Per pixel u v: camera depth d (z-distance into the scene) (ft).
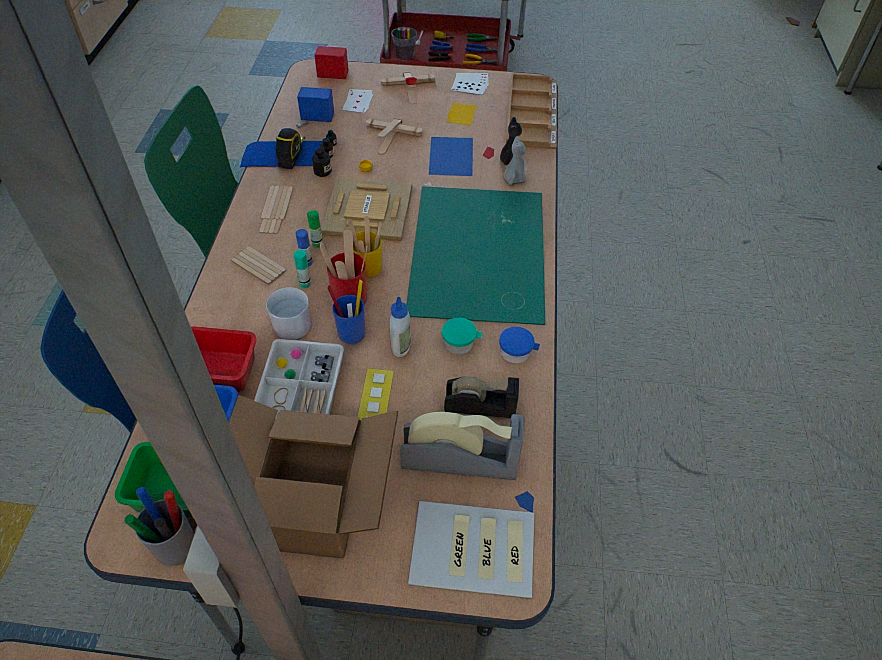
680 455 6.838
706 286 8.209
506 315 4.798
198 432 2.009
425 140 6.003
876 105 10.504
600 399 7.233
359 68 6.686
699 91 10.681
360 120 6.174
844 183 9.376
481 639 4.743
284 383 4.401
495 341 4.672
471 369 4.531
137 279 1.566
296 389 4.322
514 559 3.748
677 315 7.934
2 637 5.750
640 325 7.840
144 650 5.702
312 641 3.847
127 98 10.482
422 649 5.726
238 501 2.396
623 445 6.903
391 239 5.252
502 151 5.744
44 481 6.623
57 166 1.300
